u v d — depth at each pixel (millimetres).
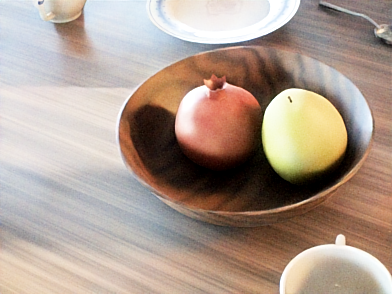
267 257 609
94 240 639
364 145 613
